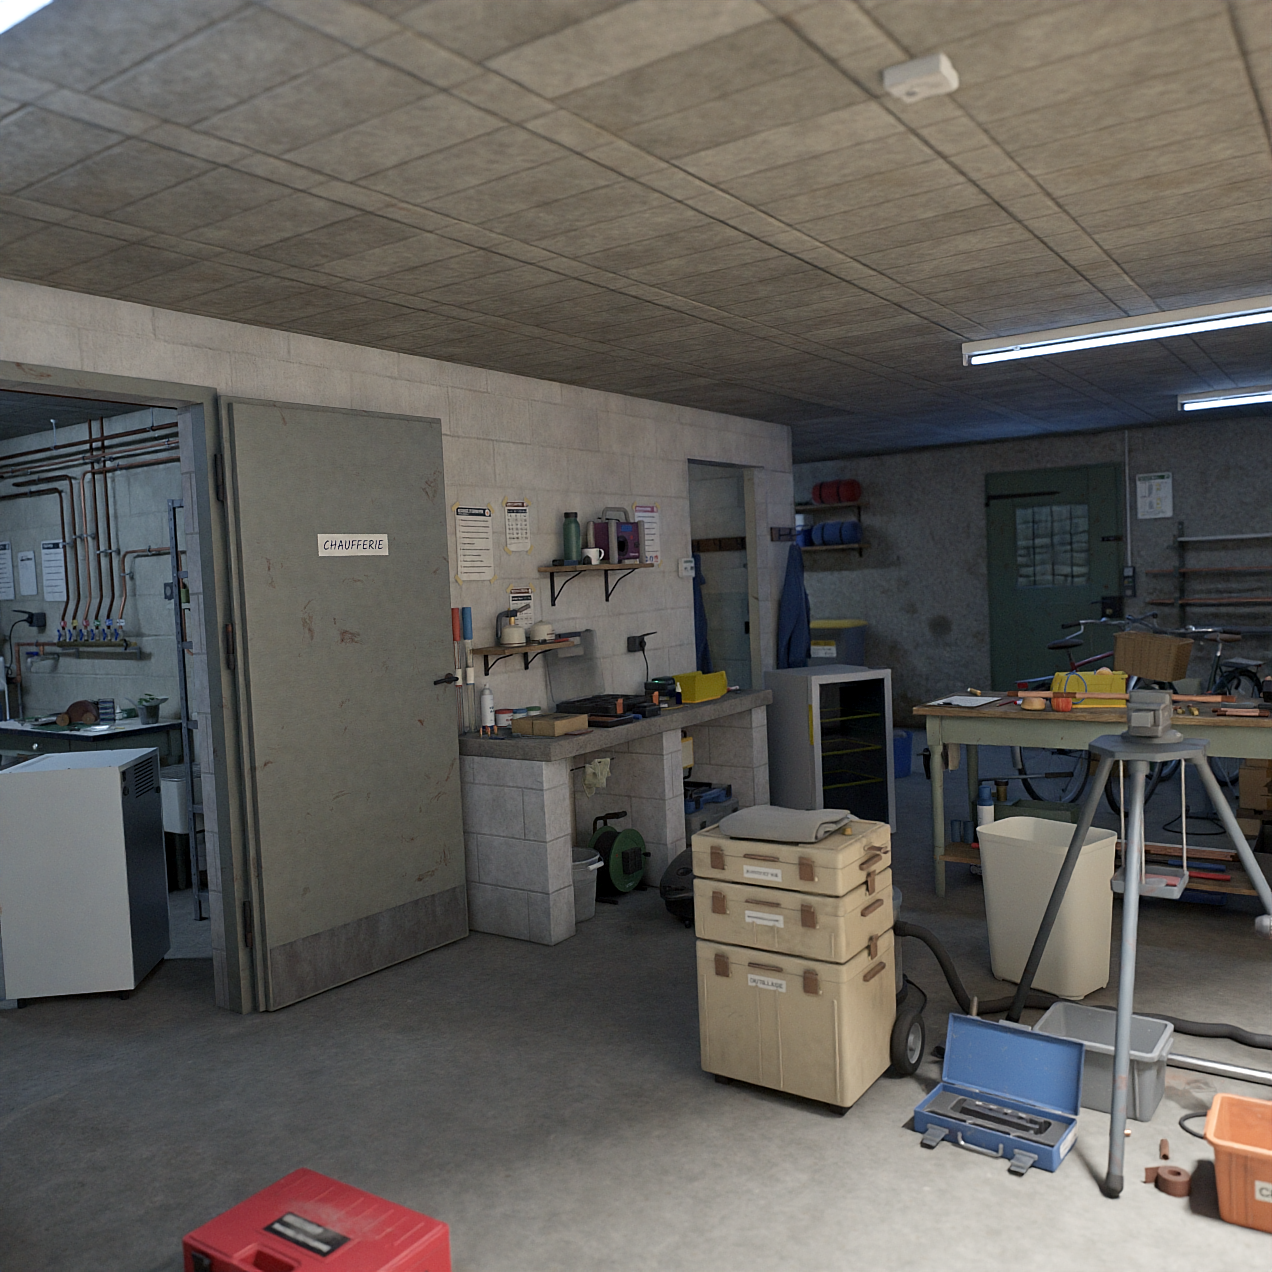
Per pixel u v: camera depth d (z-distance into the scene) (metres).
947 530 8.919
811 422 6.875
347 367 4.036
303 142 2.201
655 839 4.875
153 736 5.115
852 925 2.770
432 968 3.992
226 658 3.596
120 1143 2.818
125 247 2.813
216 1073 3.202
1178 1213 2.317
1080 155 2.469
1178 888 2.654
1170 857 4.353
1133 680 6.540
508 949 4.159
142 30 1.737
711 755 5.641
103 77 1.888
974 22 1.834
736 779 5.566
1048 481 8.414
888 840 2.972
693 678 5.174
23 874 3.752
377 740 3.969
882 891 2.934
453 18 1.743
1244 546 7.727
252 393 3.697
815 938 2.767
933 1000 3.495
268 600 3.623
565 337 4.108
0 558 6.165
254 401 3.620
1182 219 2.985
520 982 3.814
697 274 3.317
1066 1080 2.665
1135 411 7.061
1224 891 3.946
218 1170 2.665
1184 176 2.640
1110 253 3.292
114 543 5.511
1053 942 3.455
